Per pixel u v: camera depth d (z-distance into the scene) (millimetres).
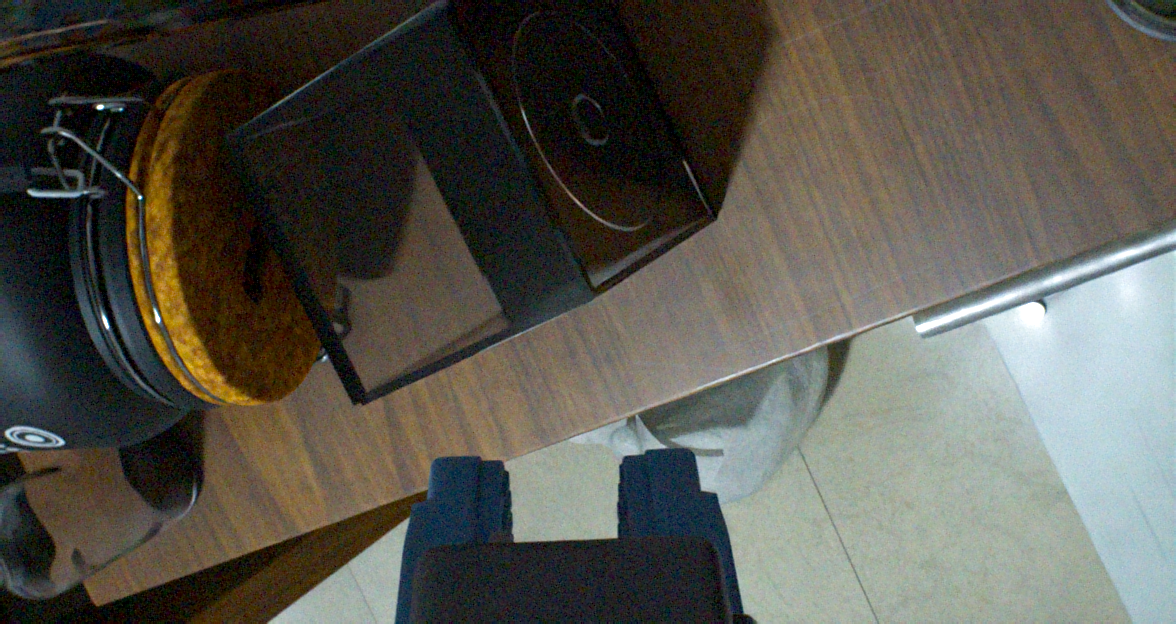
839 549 1480
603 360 441
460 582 150
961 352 1364
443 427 474
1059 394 1320
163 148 386
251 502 522
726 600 149
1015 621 1419
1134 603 1346
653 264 424
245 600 1229
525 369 454
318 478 504
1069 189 367
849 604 1493
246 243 416
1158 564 1325
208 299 394
